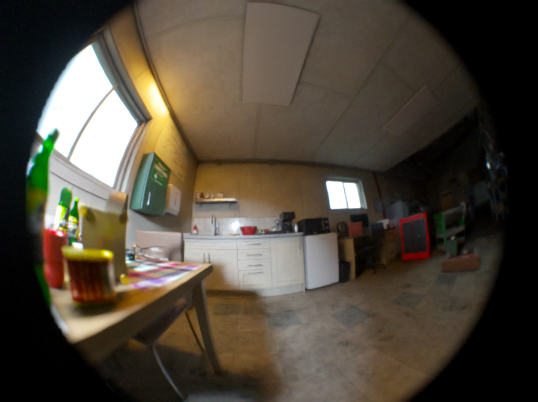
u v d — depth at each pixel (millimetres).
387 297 875
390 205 2720
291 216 2087
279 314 1138
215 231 2204
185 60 688
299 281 1714
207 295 1544
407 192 3400
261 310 1248
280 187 2665
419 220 1468
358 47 541
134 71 407
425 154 4489
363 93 1105
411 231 1606
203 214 2327
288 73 1001
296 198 2650
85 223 100
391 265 1738
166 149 1355
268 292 1679
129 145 787
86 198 325
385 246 1953
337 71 910
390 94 954
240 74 1011
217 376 304
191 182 2295
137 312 100
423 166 4538
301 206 2620
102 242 133
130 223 787
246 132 1952
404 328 348
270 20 427
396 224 2493
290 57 813
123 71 300
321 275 1752
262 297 1624
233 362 452
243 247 1749
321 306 1179
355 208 2933
